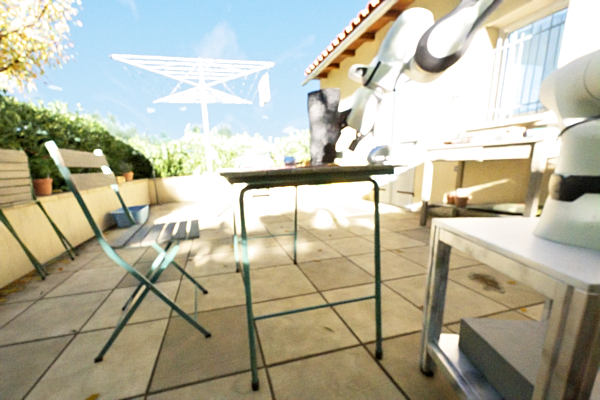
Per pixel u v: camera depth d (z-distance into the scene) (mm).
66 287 1510
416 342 931
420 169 3110
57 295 1416
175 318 1145
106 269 1760
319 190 5159
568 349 357
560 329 370
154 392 772
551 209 502
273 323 1080
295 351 913
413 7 3007
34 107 2644
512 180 2154
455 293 1251
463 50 473
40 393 786
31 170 2028
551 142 1563
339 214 3246
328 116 816
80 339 1032
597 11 1612
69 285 1535
